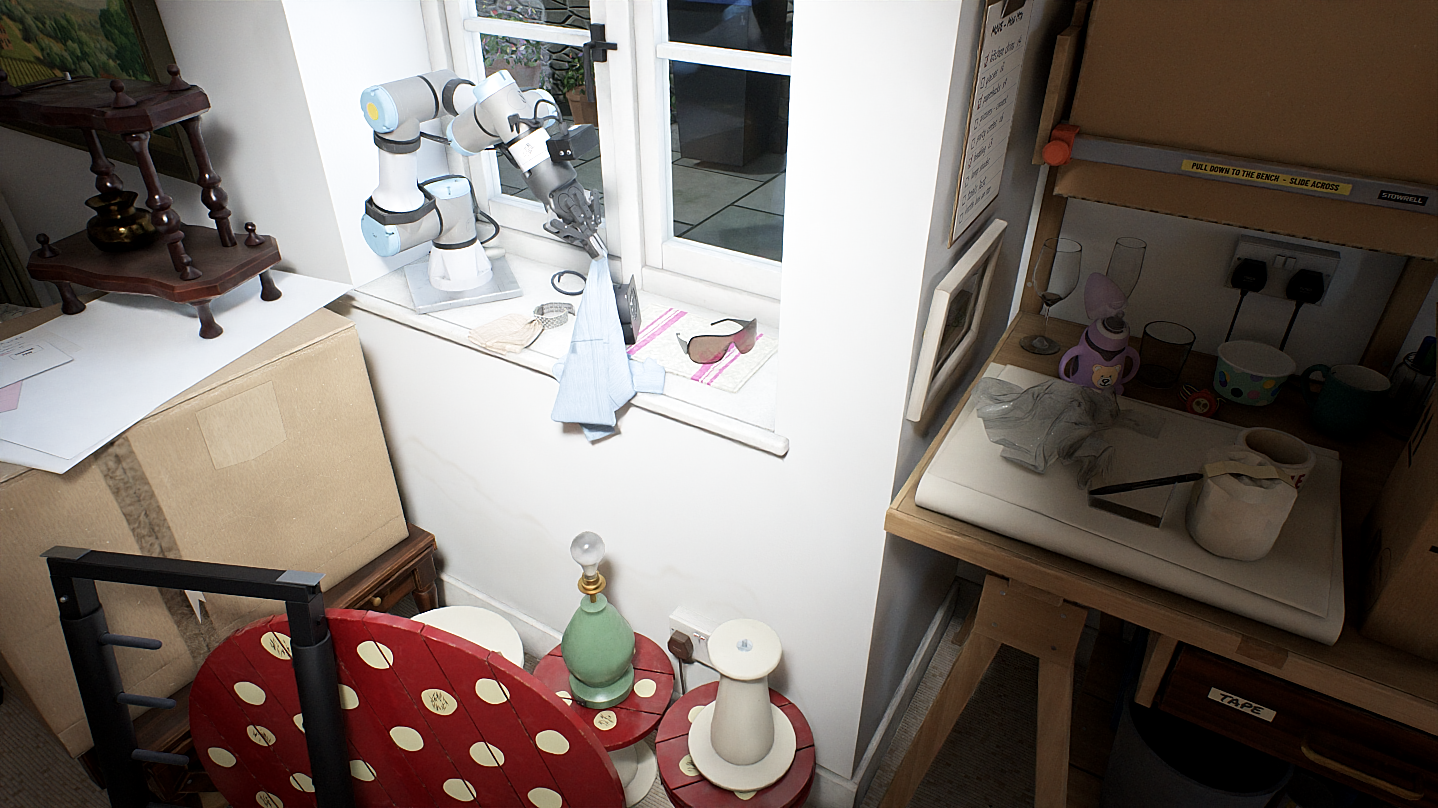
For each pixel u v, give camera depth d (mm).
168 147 1862
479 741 1328
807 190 1141
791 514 1439
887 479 1299
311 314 1594
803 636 1570
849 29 1013
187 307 1614
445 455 1915
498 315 1696
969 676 1358
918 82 1001
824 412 1301
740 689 1400
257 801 1508
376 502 1745
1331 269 1407
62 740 1380
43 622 1297
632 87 1570
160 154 1891
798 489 1404
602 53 1567
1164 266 1573
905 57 995
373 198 1573
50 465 1216
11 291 2575
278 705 1364
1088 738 1670
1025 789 1812
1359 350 1474
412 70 1769
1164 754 1578
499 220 1934
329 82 1618
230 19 1595
